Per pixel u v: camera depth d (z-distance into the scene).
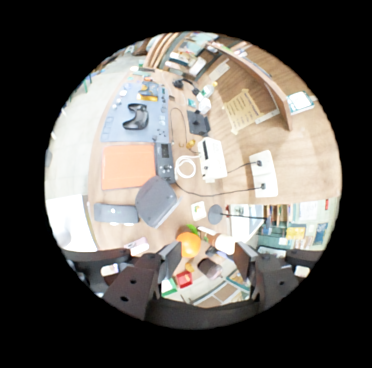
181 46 0.641
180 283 0.295
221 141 0.512
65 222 0.149
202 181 0.454
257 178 0.318
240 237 0.576
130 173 0.283
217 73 0.408
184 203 0.387
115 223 0.223
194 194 0.419
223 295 0.914
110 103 0.244
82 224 0.224
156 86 0.352
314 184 0.145
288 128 0.203
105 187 0.229
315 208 0.939
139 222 0.282
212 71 0.441
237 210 0.554
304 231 1.014
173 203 0.223
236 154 0.438
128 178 0.277
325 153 0.088
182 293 0.872
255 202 0.365
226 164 0.500
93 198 0.205
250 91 0.288
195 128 0.480
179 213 0.368
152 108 0.359
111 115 0.251
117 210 0.230
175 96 0.450
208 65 0.427
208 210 0.448
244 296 0.835
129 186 0.276
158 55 0.703
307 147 0.156
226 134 0.475
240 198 0.435
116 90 0.252
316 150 0.124
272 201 0.296
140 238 0.270
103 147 0.234
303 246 0.968
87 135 0.607
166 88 0.423
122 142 0.282
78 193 0.526
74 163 0.510
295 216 1.447
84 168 0.596
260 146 0.326
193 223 0.394
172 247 0.062
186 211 0.386
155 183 0.271
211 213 0.446
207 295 1.002
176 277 0.290
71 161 0.480
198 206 0.414
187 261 0.344
